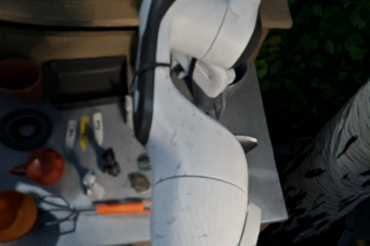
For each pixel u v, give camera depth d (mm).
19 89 759
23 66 730
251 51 516
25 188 701
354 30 1412
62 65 806
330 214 1432
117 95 895
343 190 1223
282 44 1349
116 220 793
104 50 850
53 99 770
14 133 722
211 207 345
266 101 1747
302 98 1819
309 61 1572
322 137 1197
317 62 1592
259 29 519
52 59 797
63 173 738
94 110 850
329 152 1145
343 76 1674
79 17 602
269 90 1644
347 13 1273
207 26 452
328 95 1811
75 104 794
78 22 605
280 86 1700
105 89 881
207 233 335
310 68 1596
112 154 751
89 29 944
